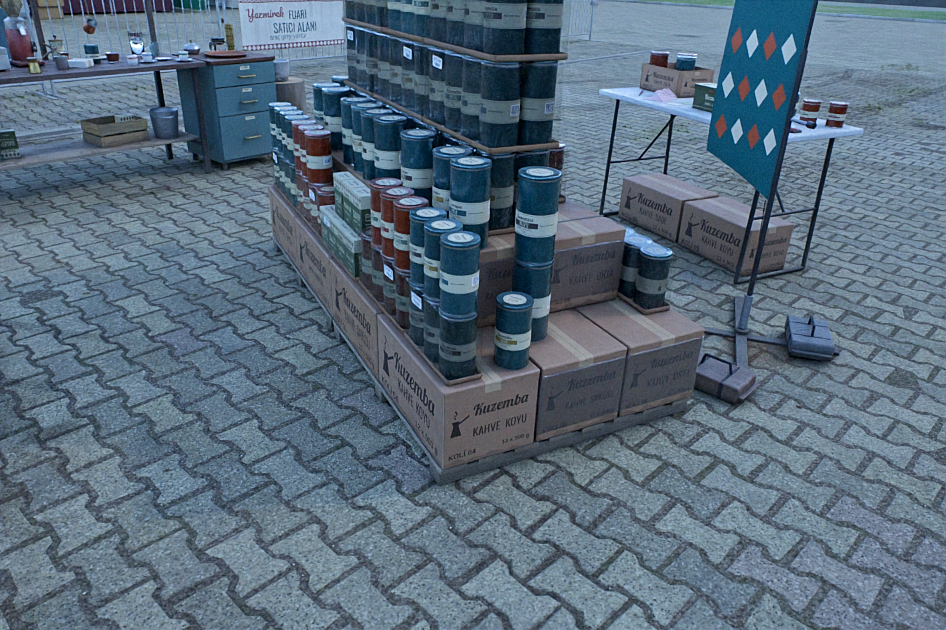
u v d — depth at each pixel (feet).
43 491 6.937
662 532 6.700
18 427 7.846
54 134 20.191
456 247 6.182
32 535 6.416
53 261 12.006
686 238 13.393
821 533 6.743
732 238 12.328
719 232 12.583
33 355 9.235
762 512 6.980
